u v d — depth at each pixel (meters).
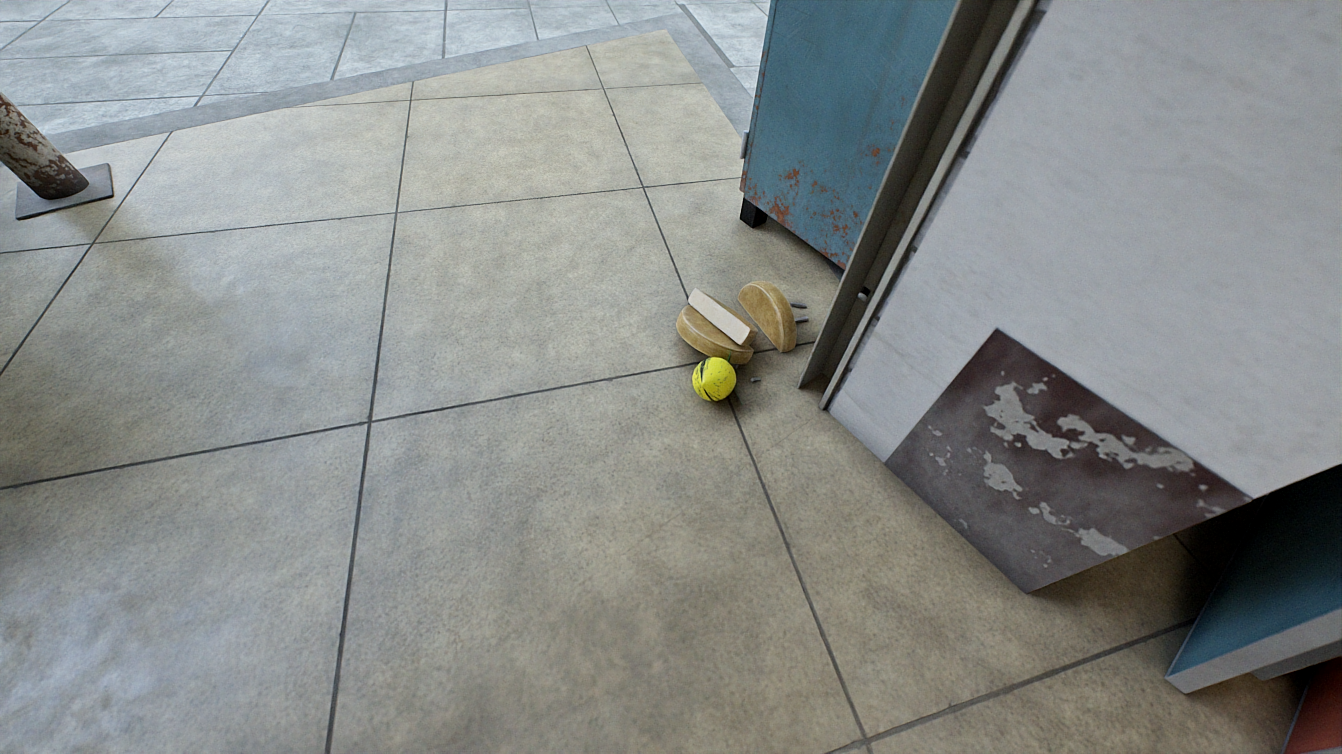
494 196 1.003
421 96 1.256
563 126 1.198
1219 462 0.364
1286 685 0.526
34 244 0.846
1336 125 0.257
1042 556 0.527
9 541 0.549
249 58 1.341
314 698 0.475
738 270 0.900
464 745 0.459
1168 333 0.353
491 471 0.631
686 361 0.760
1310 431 0.317
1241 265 0.308
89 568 0.536
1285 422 0.325
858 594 0.561
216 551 0.553
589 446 0.660
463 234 0.923
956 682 0.512
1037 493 0.497
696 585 0.558
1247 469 0.353
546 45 1.504
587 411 0.694
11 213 0.892
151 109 1.147
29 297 0.771
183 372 0.699
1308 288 0.290
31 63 1.257
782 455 0.667
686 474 0.642
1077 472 0.453
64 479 0.595
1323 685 0.509
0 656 0.483
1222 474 0.366
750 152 0.892
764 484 0.639
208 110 1.156
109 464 0.610
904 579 0.574
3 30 1.370
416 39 1.482
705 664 0.510
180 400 0.671
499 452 0.648
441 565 0.557
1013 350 0.449
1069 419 0.437
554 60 1.439
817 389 0.740
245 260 0.848
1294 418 0.321
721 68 1.466
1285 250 0.290
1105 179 0.342
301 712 0.468
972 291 0.457
